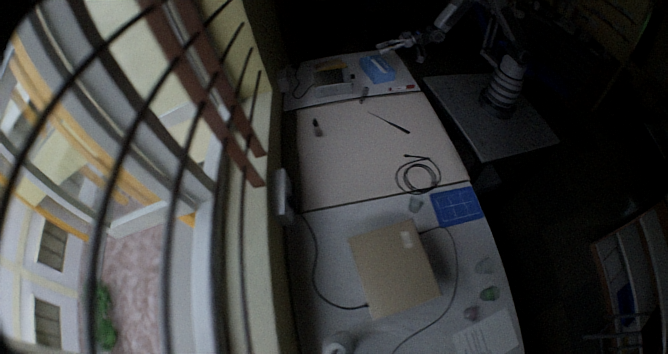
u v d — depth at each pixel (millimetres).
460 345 572
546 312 1169
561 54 1899
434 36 645
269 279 556
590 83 1685
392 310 538
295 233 775
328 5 2435
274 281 585
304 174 884
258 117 839
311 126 1002
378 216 789
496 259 689
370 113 995
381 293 560
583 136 1913
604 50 1454
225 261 581
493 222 1524
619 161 1729
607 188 1569
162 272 224
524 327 1152
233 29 626
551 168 1715
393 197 819
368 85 1124
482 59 2583
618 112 2235
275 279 596
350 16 3387
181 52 276
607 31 1241
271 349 471
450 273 684
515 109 939
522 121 961
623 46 1103
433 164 872
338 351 460
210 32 602
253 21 678
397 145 926
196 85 345
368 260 602
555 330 1090
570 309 1136
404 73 1170
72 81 84
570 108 2112
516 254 1398
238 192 683
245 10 583
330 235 767
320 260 729
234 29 627
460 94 1051
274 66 1007
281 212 690
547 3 1894
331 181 863
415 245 613
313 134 978
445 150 904
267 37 895
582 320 1068
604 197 1526
